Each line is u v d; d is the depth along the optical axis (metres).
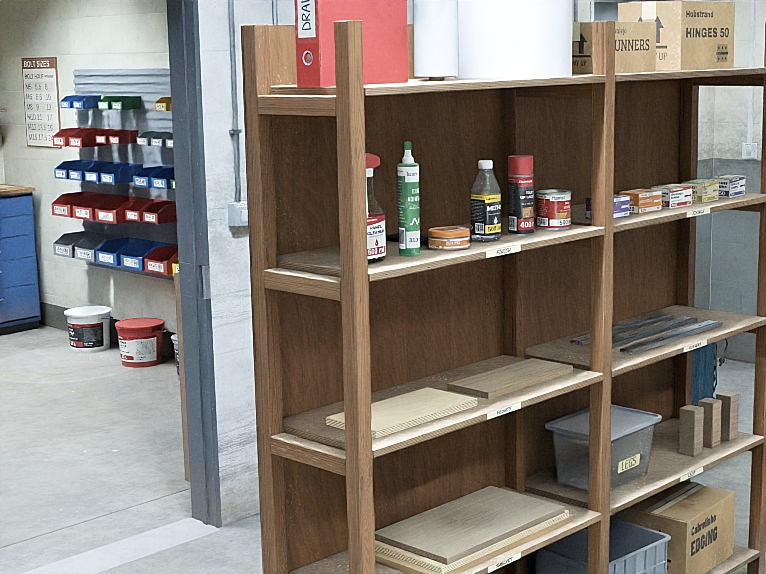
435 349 3.514
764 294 4.142
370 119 3.237
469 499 3.542
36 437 6.154
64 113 8.147
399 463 3.461
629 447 4.138
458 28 3.278
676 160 4.284
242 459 4.991
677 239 4.343
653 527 4.059
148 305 7.796
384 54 2.934
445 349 3.544
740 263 7.242
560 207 3.374
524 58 3.179
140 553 4.689
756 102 7.029
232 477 4.964
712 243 7.349
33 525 5.000
